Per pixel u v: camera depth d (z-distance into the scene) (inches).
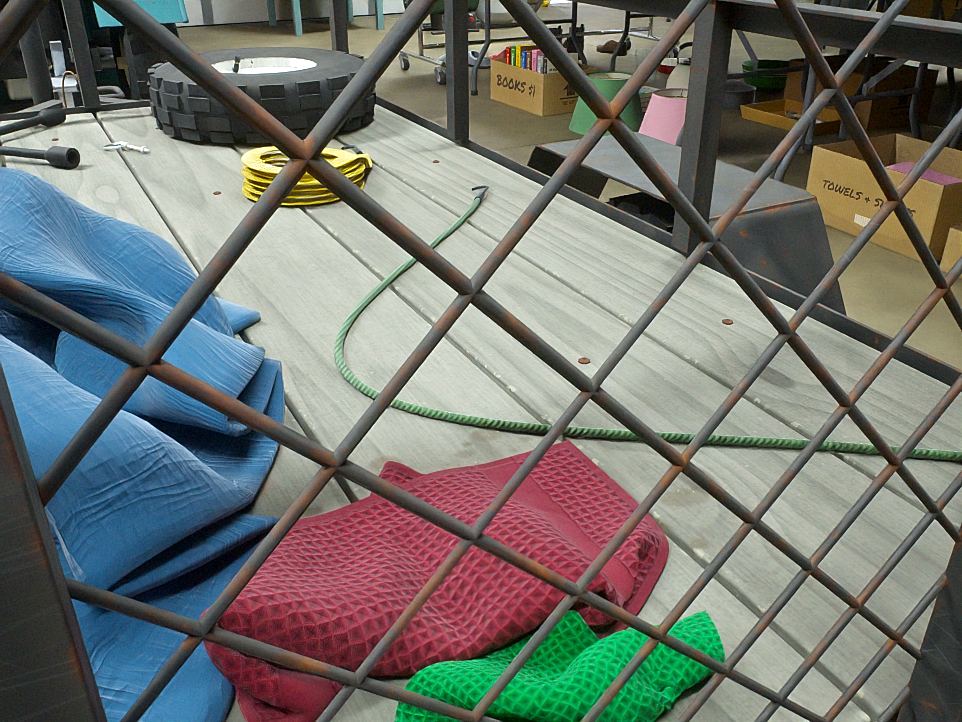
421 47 170.35
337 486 25.99
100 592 7.72
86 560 18.94
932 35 29.38
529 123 138.14
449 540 22.45
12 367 21.91
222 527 22.00
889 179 10.52
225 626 17.85
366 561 21.78
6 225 26.97
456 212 48.37
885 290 80.08
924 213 84.53
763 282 38.83
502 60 152.73
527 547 21.17
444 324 8.26
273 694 18.03
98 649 18.91
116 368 26.02
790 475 12.20
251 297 38.10
